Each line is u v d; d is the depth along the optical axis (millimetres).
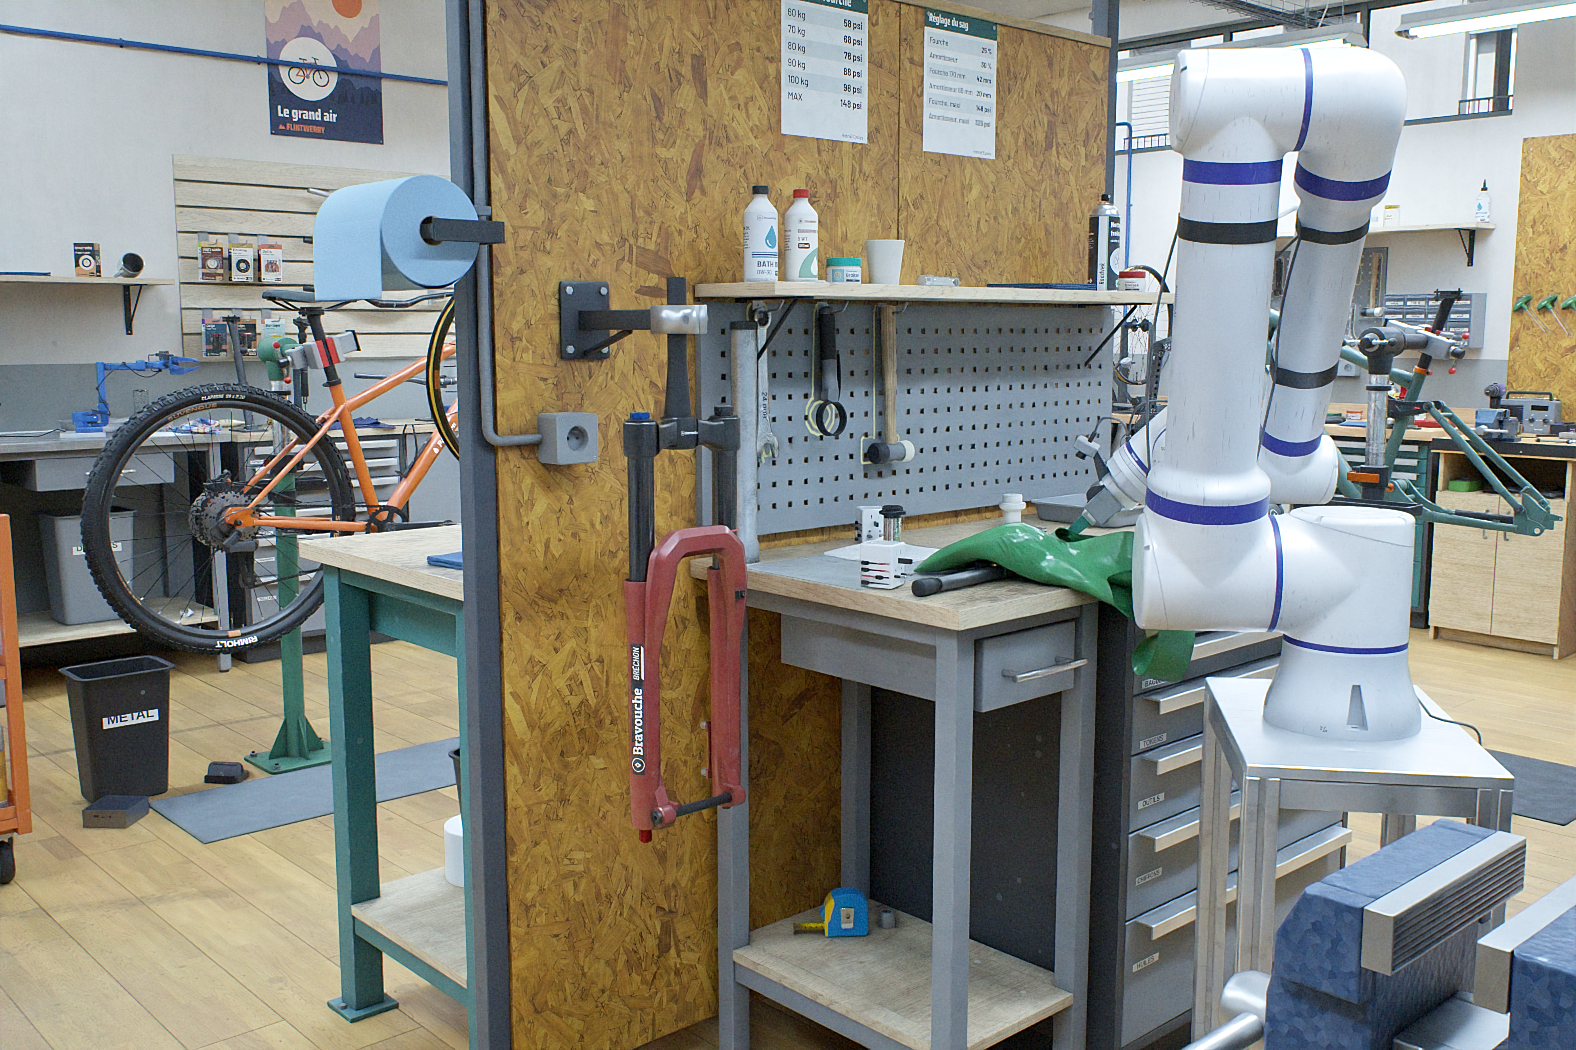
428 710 4932
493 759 2241
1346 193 1757
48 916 3207
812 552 2535
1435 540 5997
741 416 2384
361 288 1994
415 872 3467
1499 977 515
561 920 2352
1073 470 3135
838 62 2577
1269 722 1956
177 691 5187
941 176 2788
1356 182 1746
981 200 2873
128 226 5618
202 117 5766
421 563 2414
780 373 2533
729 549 2127
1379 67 1684
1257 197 1735
